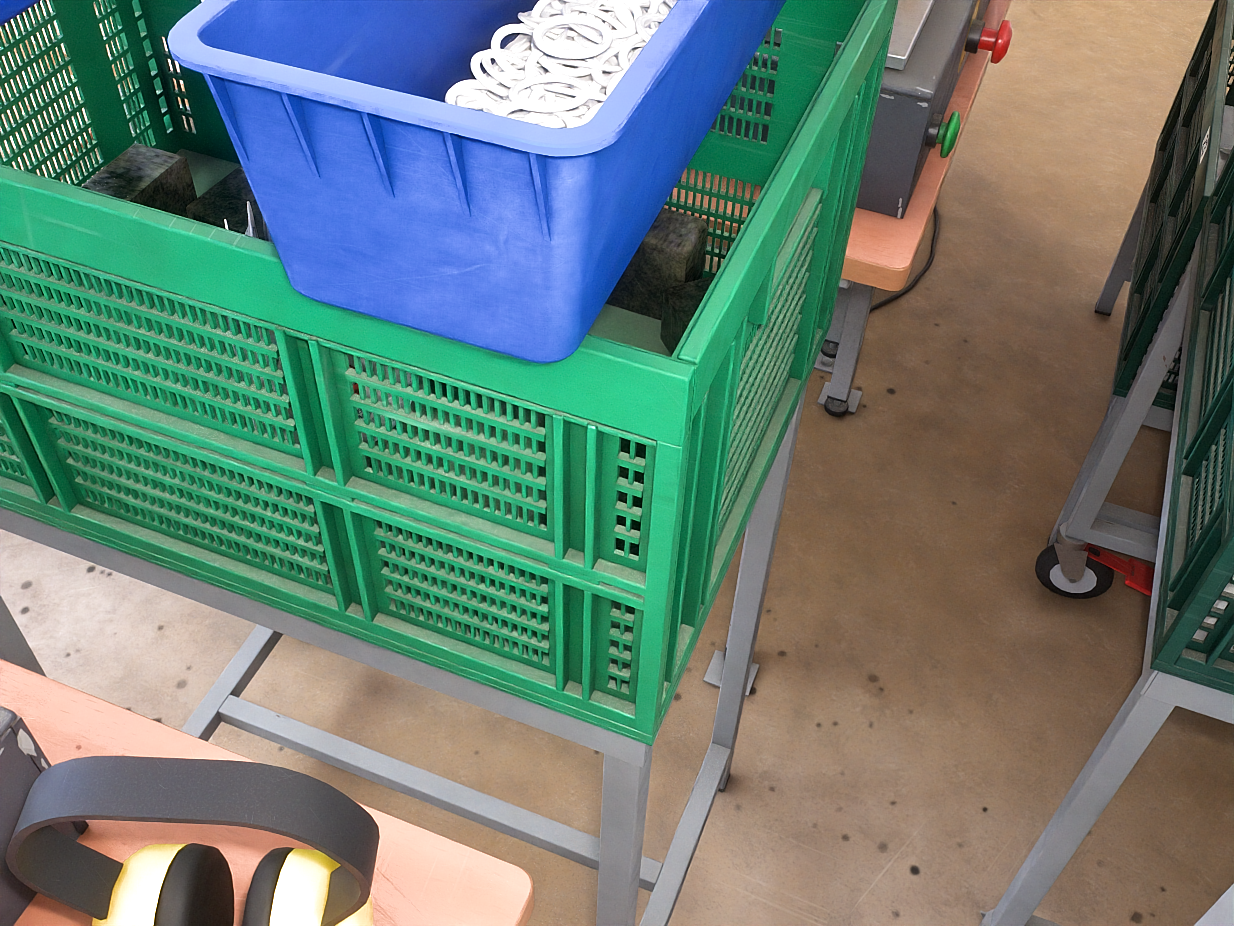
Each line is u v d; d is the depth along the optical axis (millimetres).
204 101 1033
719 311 524
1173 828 1452
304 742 1383
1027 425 1900
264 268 545
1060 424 1904
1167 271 1369
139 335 630
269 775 497
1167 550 935
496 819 1327
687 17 450
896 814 1454
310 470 644
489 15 639
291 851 591
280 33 478
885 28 745
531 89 604
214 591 793
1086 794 1016
